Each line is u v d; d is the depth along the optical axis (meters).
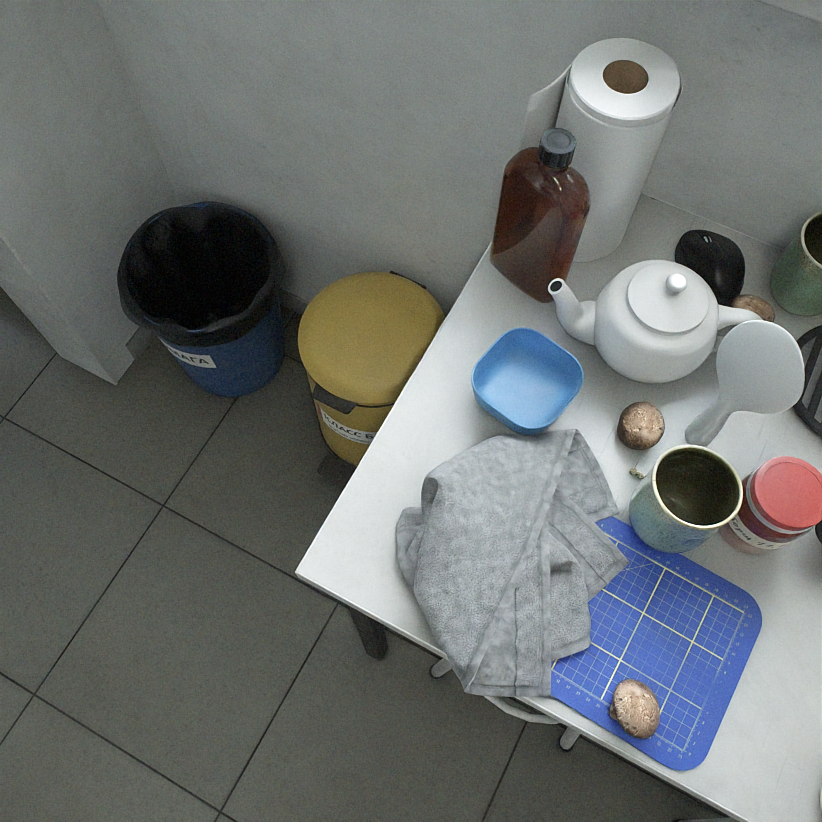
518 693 0.715
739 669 0.727
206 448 1.618
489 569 0.725
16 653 1.457
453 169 1.091
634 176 0.782
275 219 1.455
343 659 1.453
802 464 0.706
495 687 0.712
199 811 1.353
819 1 0.624
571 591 0.733
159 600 1.496
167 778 1.374
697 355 0.772
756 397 0.688
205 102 1.249
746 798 0.687
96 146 1.302
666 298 0.753
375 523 0.785
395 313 1.298
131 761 1.385
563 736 1.338
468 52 0.906
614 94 0.718
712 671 0.726
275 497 1.577
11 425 1.638
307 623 1.479
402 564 0.749
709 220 0.931
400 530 0.765
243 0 1.015
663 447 0.817
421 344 1.285
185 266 1.537
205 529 1.550
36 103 1.149
